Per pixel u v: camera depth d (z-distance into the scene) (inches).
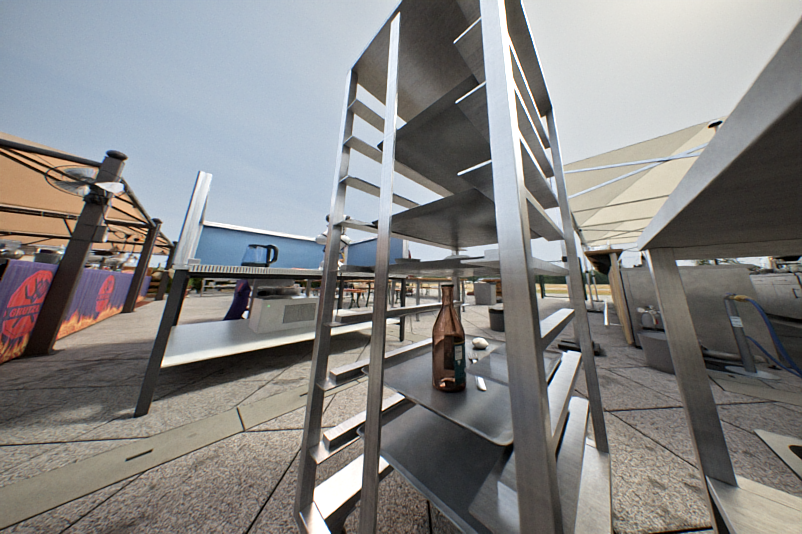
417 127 18.70
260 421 30.83
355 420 17.30
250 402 35.71
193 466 23.28
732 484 14.84
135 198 96.49
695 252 18.18
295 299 64.01
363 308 162.48
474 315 130.57
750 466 23.60
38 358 55.29
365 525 10.02
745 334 53.80
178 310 66.42
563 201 25.09
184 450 25.45
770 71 4.09
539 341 6.92
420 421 17.94
